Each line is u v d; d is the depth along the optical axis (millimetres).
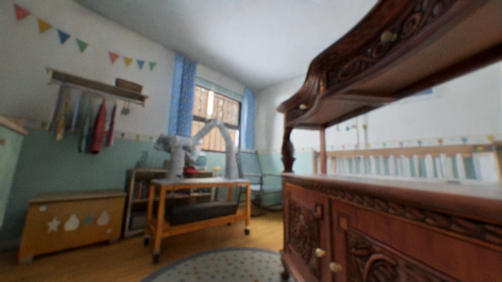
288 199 1075
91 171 1753
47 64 1606
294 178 951
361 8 1743
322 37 2141
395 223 388
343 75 629
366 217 470
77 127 1710
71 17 1752
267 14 1847
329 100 721
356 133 2268
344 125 2387
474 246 263
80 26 1794
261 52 2458
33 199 1241
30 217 1218
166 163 2118
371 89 682
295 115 1114
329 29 2016
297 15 1846
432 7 365
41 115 1552
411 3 410
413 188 343
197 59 2669
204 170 2362
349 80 593
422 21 385
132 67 2099
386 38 450
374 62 519
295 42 2241
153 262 1250
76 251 1374
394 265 389
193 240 1648
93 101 1814
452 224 292
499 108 1498
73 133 1686
